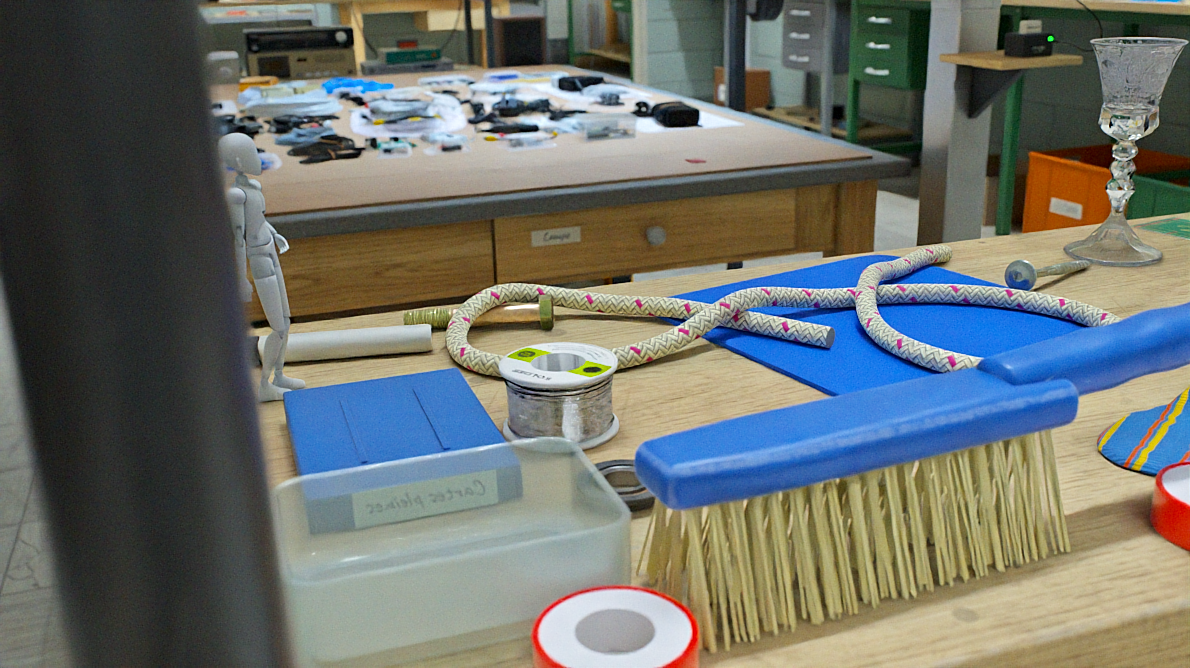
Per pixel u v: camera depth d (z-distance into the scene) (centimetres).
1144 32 430.0
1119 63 71.9
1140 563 39.6
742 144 215.1
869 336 62.2
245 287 52.8
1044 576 39.0
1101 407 52.8
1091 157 431.1
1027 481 41.9
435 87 320.1
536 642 33.2
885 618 36.9
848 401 38.6
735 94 296.7
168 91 12.0
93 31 11.3
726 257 199.6
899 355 58.4
